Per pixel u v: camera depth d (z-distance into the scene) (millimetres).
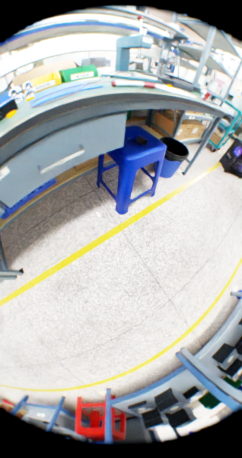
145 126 1085
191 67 421
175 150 929
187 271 788
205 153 1323
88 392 352
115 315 665
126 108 240
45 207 877
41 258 747
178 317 670
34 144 186
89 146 287
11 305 583
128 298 710
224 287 746
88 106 190
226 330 450
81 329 609
